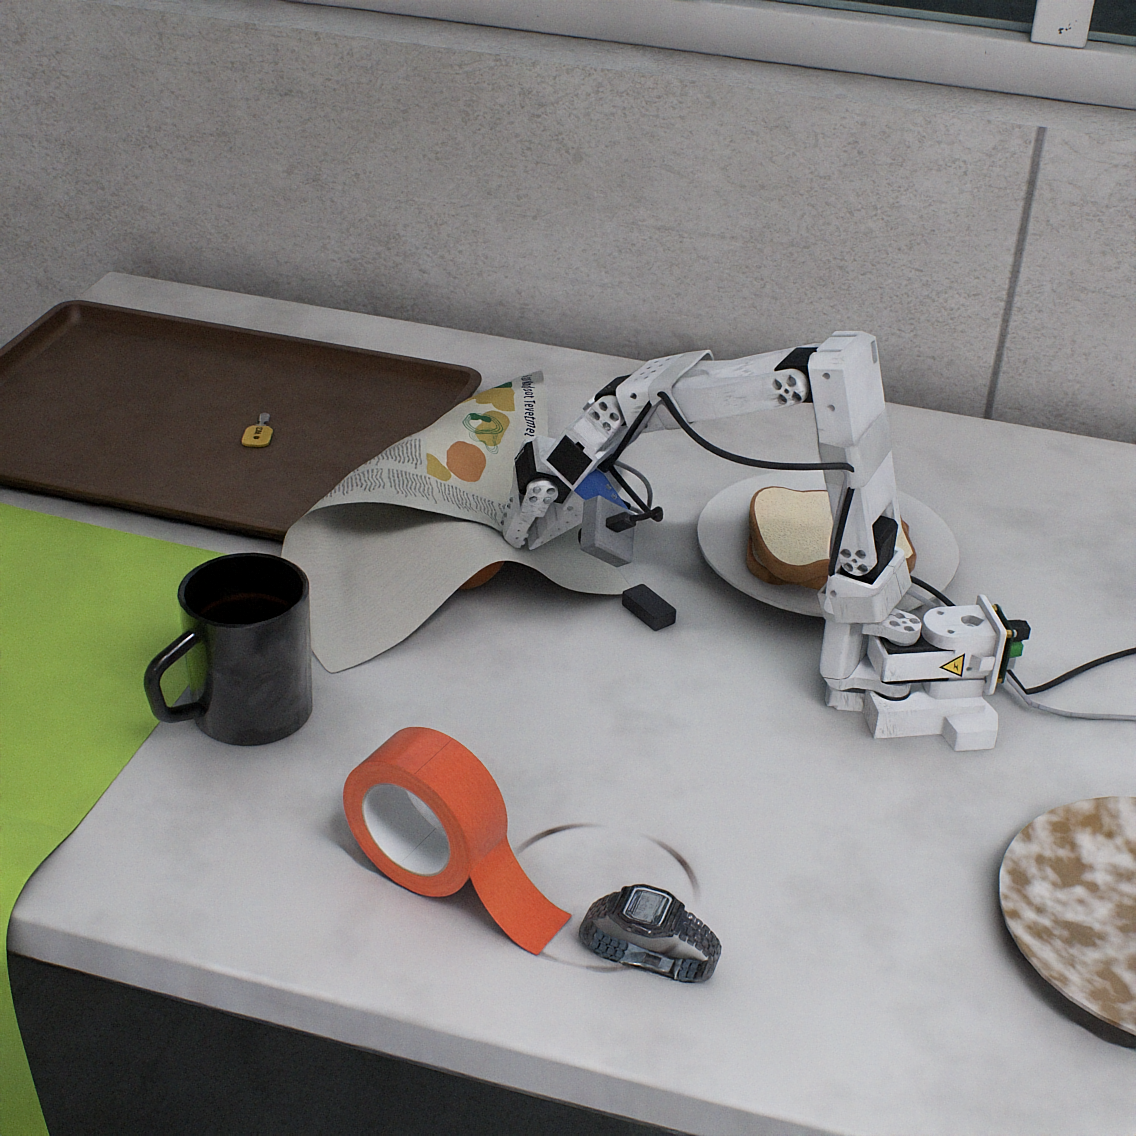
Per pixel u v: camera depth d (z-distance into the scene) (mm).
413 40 1504
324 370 1512
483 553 1196
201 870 1000
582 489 1145
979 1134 868
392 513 1282
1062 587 1282
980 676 1123
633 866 1018
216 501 1327
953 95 1440
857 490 1045
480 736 1111
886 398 1548
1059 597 1271
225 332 1535
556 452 1144
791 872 1019
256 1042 1838
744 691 1162
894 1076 896
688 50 1505
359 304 1651
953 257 1462
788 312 1531
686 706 1146
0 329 1788
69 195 1678
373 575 1226
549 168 1523
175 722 1073
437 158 1548
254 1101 1774
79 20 1576
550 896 994
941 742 1126
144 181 1646
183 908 974
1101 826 1044
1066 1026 929
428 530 1231
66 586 1228
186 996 958
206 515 1279
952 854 1038
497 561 1187
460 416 1354
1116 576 1298
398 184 1573
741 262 1519
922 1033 921
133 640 1179
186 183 1634
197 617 1044
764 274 1518
